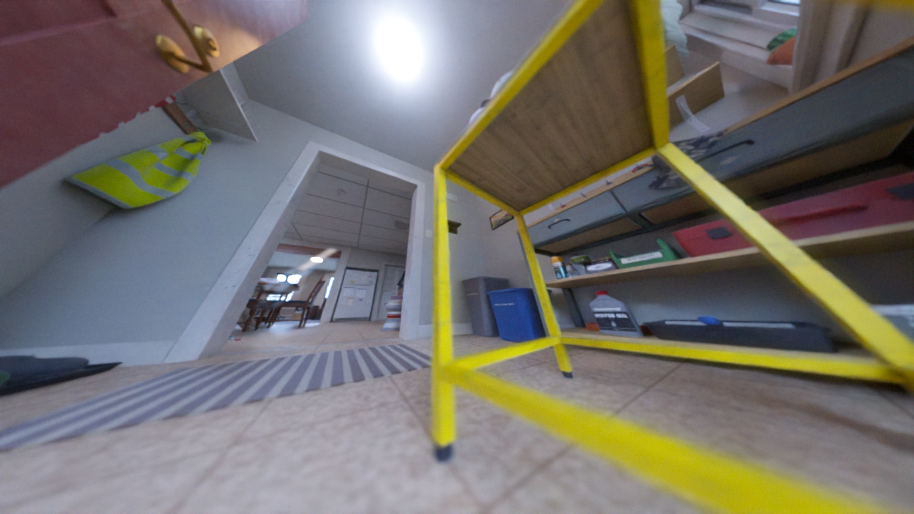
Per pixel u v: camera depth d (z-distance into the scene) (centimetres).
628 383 40.6
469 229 198.3
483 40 108.9
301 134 144.7
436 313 28.7
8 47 22.1
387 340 111.7
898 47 34.1
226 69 113.2
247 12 51.5
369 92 133.3
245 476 19.0
